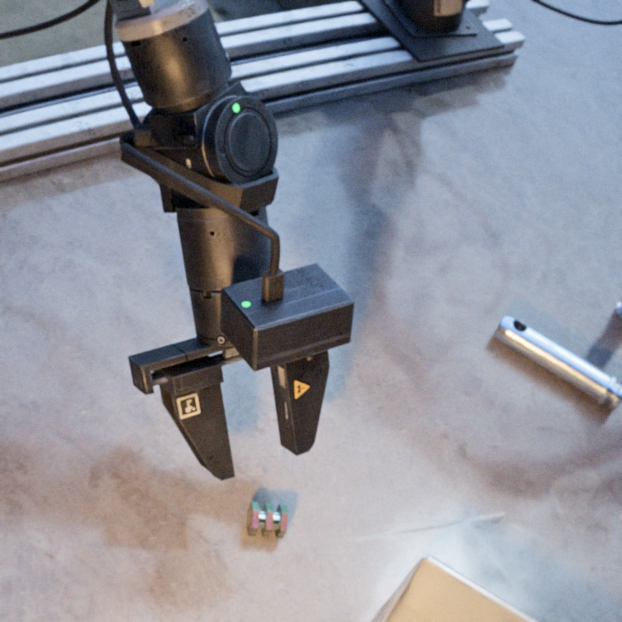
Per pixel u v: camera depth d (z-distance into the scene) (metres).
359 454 0.822
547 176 1.079
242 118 0.647
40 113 0.944
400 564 0.767
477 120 1.116
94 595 0.713
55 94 0.986
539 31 1.263
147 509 0.762
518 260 0.989
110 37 0.677
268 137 0.668
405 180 1.031
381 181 1.024
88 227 0.922
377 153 1.049
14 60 2.273
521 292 0.963
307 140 1.042
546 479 0.836
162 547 0.745
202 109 0.639
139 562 0.735
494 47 1.135
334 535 0.774
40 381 0.815
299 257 0.941
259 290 0.632
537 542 0.796
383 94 1.113
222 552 0.750
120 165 0.976
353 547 0.770
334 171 1.020
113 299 0.877
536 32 1.260
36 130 0.929
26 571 0.715
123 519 0.754
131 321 0.866
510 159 1.084
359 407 0.850
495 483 0.825
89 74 0.989
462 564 0.774
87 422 0.799
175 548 0.746
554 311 0.956
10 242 0.896
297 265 0.935
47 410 0.800
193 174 0.656
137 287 0.889
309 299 0.625
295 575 0.748
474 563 0.776
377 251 0.963
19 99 0.967
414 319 0.919
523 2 1.302
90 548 0.735
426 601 0.728
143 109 0.969
